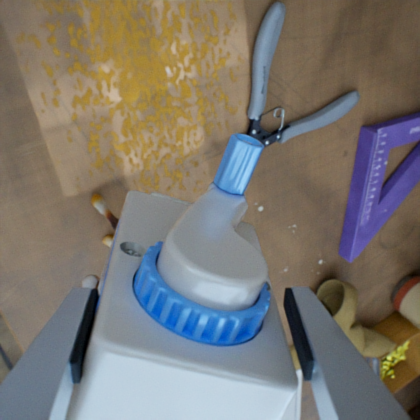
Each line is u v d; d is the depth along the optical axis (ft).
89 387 0.414
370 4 1.546
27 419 0.342
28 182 1.285
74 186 1.355
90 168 1.352
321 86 1.612
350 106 1.658
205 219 0.521
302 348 0.426
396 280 2.465
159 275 0.453
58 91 1.207
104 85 1.258
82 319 0.452
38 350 0.407
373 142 1.762
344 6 1.502
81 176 1.351
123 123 1.332
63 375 0.382
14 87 1.156
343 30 1.544
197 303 0.438
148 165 1.434
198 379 0.414
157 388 0.416
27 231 1.352
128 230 0.567
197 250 0.456
